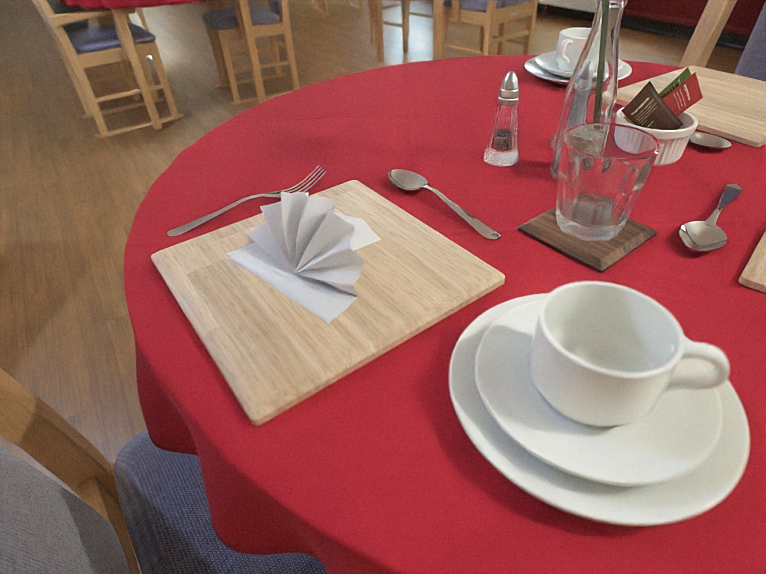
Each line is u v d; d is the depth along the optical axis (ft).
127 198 7.130
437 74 3.084
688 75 1.968
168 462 1.999
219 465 1.069
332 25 15.922
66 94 11.153
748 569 0.825
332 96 2.824
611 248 1.511
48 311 5.207
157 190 1.984
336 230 1.352
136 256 1.619
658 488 0.908
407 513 0.920
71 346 4.782
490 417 1.045
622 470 0.893
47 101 10.804
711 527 0.881
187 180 2.046
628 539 0.870
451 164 2.075
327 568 1.023
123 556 1.666
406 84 2.948
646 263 1.493
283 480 0.981
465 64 3.234
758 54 3.032
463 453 1.014
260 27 9.620
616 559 0.844
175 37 15.372
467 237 1.639
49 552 1.248
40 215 6.831
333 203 1.387
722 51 11.955
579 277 1.452
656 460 0.913
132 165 8.017
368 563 0.877
